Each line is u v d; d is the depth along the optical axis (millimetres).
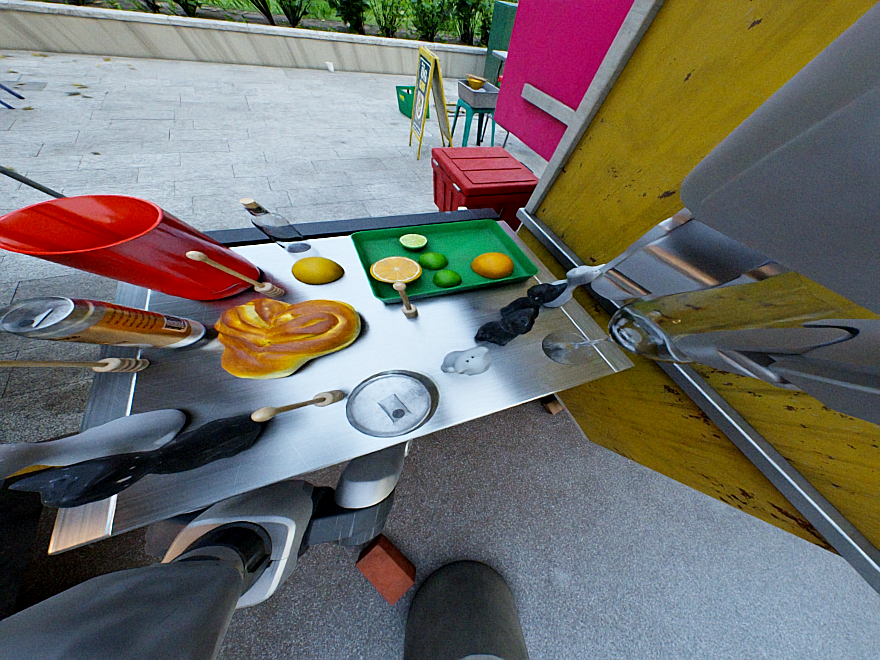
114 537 694
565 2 295
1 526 476
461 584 665
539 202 482
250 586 229
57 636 134
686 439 407
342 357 261
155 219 231
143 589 165
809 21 165
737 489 361
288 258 328
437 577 703
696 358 92
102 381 222
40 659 122
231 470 198
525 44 368
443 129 2063
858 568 254
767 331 68
